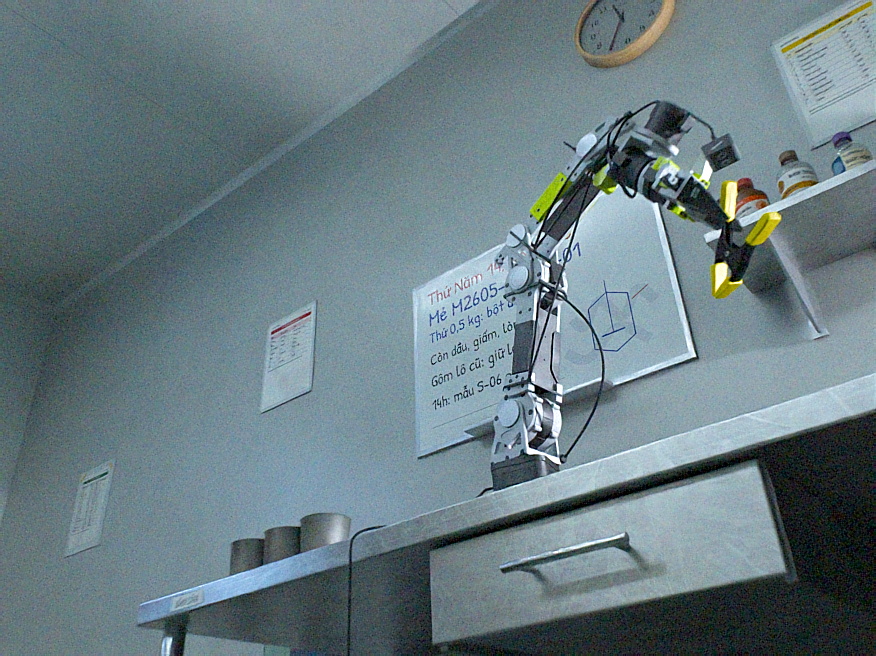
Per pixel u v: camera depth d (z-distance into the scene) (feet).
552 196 4.167
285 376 8.614
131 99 9.978
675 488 2.889
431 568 3.452
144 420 10.247
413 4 9.026
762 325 5.340
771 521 2.630
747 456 2.771
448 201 8.070
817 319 5.093
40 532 10.842
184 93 9.942
